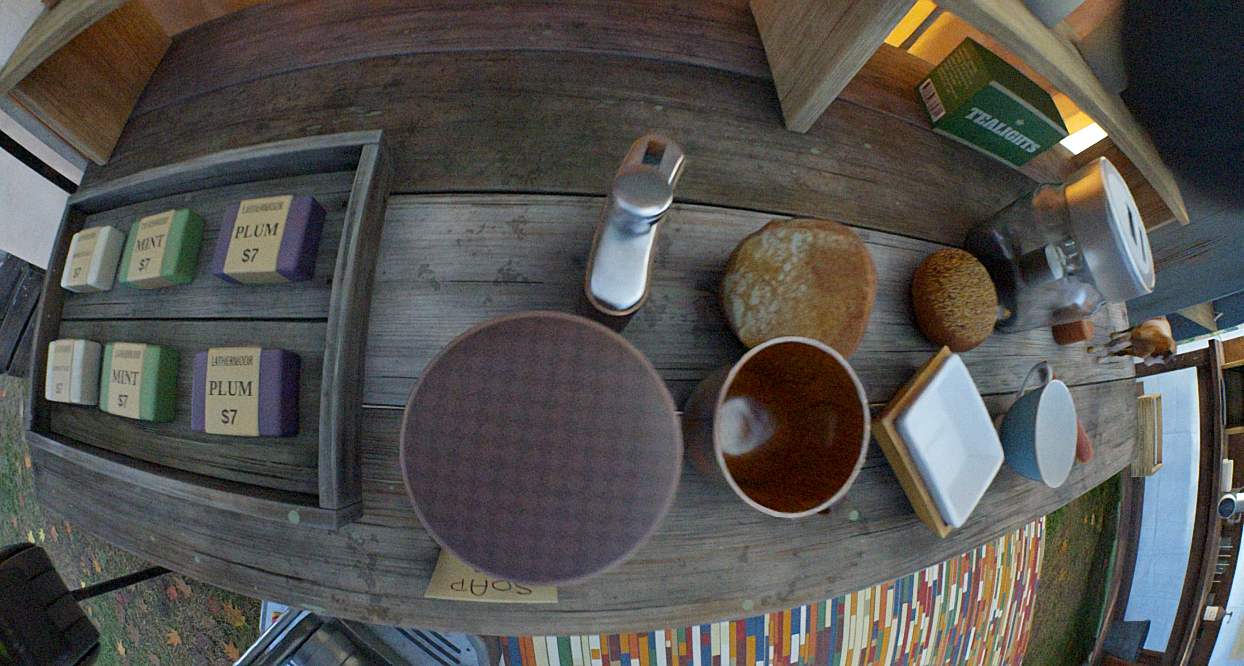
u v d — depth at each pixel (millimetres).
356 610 226
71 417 193
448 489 111
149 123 263
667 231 305
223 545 216
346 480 222
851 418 208
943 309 281
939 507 253
